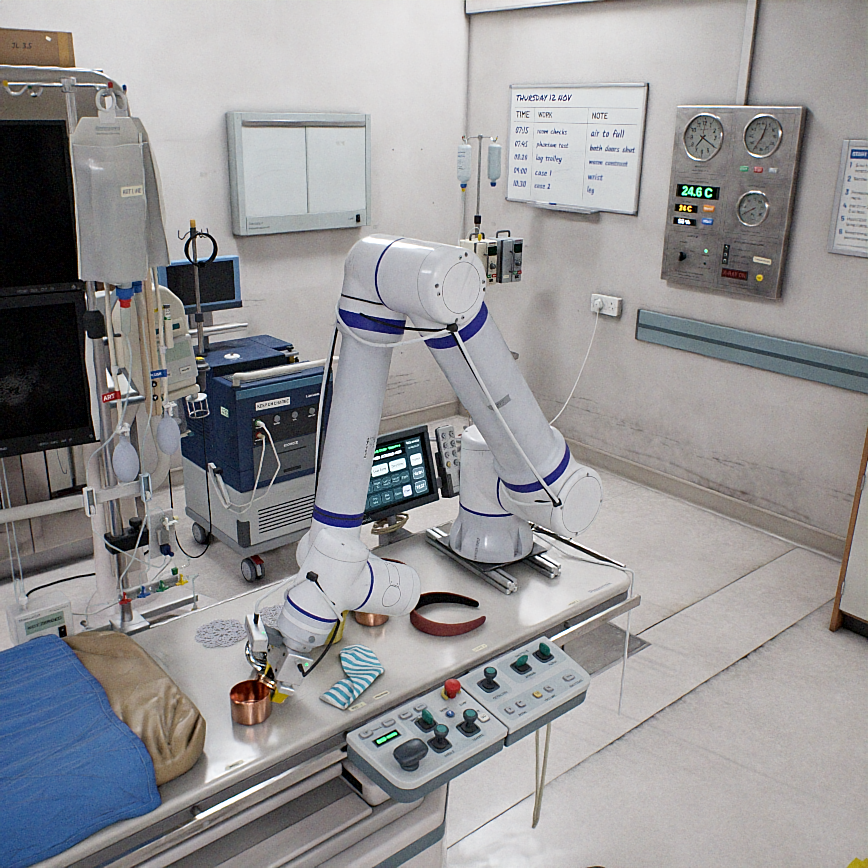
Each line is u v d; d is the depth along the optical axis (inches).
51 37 125.75
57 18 141.79
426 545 86.99
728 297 159.55
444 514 168.49
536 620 74.37
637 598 79.82
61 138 77.15
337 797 67.16
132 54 150.67
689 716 112.63
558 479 72.17
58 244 79.51
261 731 60.46
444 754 58.86
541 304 194.75
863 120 135.72
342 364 65.74
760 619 134.84
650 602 139.07
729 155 151.81
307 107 174.43
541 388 199.93
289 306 183.81
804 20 139.39
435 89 193.00
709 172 155.34
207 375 136.39
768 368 155.41
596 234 179.35
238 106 165.26
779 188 146.22
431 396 216.28
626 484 183.64
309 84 173.39
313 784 65.83
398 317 64.72
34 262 78.88
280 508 141.41
